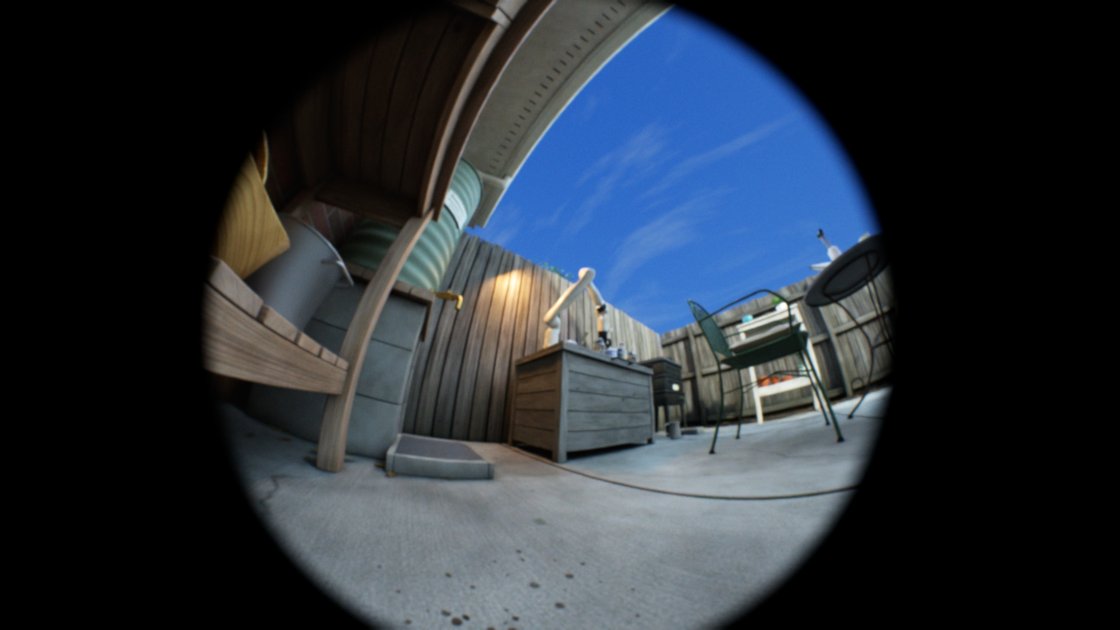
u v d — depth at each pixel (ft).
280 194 0.678
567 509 1.041
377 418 1.403
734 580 0.196
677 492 1.120
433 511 0.773
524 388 3.774
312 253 0.619
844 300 2.888
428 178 1.317
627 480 1.597
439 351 3.770
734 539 0.398
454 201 2.806
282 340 0.340
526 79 2.613
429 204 1.722
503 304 5.085
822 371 3.443
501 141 4.111
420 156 1.290
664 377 5.568
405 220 1.630
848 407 1.371
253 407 0.602
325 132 0.698
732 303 2.319
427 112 0.937
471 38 0.474
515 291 5.439
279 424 0.757
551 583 0.385
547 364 3.372
